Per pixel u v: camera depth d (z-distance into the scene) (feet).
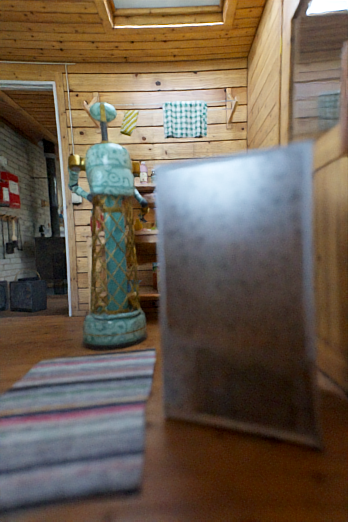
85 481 2.685
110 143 5.910
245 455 2.918
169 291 3.379
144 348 5.918
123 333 5.984
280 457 2.895
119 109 8.973
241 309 3.112
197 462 2.843
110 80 8.922
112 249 6.069
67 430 3.400
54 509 2.471
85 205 9.057
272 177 2.952
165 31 7.713
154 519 2.328
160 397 4.000
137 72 8.914
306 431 2.962
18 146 14.643
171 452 2.981
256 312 3.062
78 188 6.894
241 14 7.396
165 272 3.385
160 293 3.418
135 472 2.739
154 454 2.965
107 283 5.927
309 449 3.004
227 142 8.974
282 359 2.996
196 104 7.714
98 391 4.224
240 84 8.913
